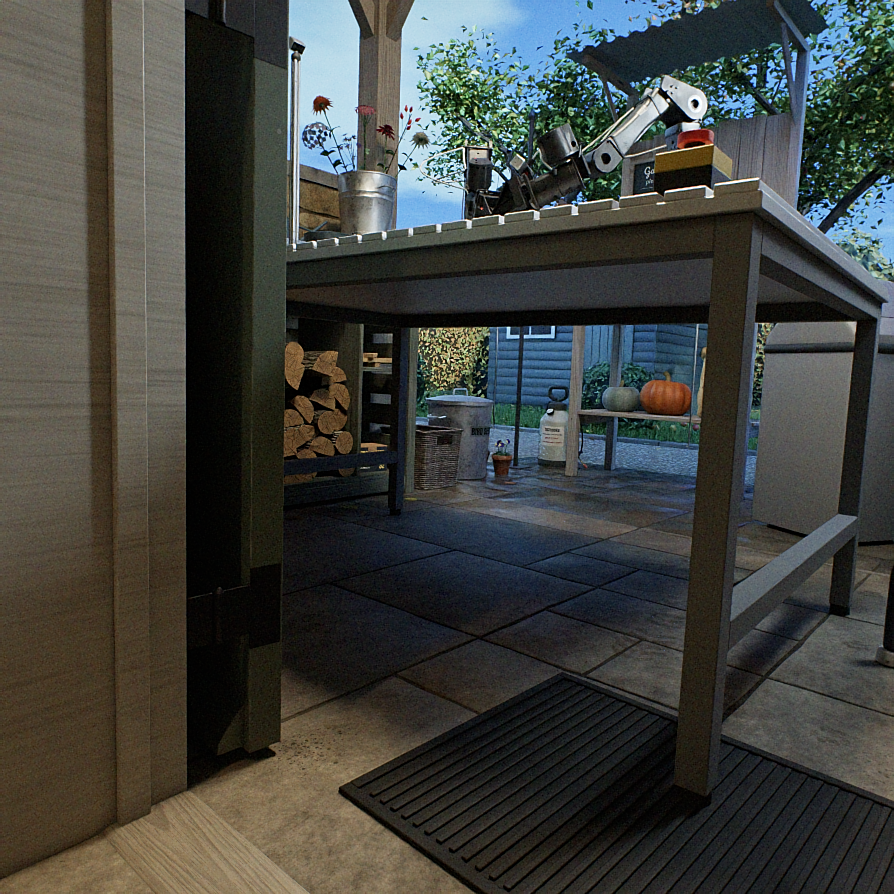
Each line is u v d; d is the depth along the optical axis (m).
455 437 2.924
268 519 0.824
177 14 0.689
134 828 0.713
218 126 0.822
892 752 0.928
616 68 3.327
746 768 0.864
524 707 1.008
